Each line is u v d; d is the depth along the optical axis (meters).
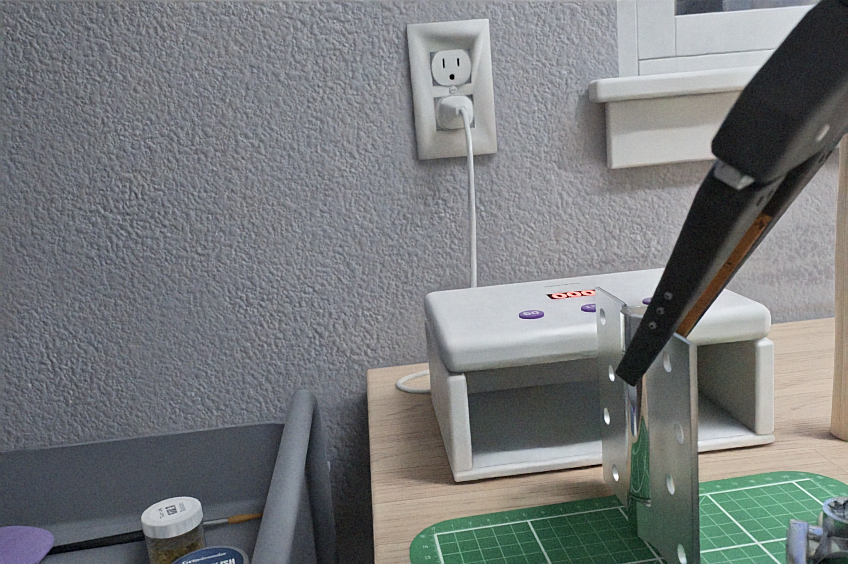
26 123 0.625
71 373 0.667
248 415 0.690
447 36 0.639
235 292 0.668
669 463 0.333
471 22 0.639
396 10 0.637
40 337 0.659
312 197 0.659
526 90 0.659
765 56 0.719
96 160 0.636
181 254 0.657
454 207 0.672
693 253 0.273
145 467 0.651
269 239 0.662
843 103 0.241
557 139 0.670
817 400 0.525
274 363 0.683
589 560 0.357
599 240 0.691
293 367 0.685
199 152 0.643
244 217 0.656
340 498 0.713
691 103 0.662
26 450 0.639
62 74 0.621
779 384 0.560
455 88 0.647
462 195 0.671
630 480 0.369
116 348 0.667
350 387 0.694
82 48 0.619
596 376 0.579
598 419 0.503
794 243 0.709
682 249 0.276
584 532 0.381
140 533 0.618
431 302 0.531
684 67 0.714
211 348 0.675
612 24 0.656
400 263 0.677
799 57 0.227
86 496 0.651
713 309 0.448
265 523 0.386
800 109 0.221
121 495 0.654
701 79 0.642
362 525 0.720
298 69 0.638
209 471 0.657
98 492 0.651
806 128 0.224
